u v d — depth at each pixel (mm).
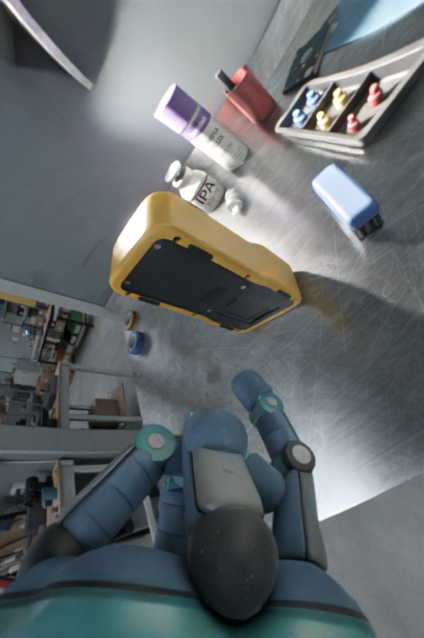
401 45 249
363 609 729
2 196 446
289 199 342
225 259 208
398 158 224
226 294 257
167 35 369
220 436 58
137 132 466
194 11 362
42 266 593
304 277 298
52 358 7840
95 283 689
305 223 312
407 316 198
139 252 189
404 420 181
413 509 687
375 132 244
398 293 208
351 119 253
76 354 5234
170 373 485
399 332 201
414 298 195
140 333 616
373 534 748
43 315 6309
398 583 681
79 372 4673
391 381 198
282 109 394
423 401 173
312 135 302
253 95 387
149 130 472
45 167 445
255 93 384
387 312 213
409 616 661
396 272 212
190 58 399
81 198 521
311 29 380
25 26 274
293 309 301
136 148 490
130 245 191
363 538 766
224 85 381
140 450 76
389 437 187
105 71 373
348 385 229
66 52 345
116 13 338
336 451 221
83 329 5155
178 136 500
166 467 78
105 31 344
